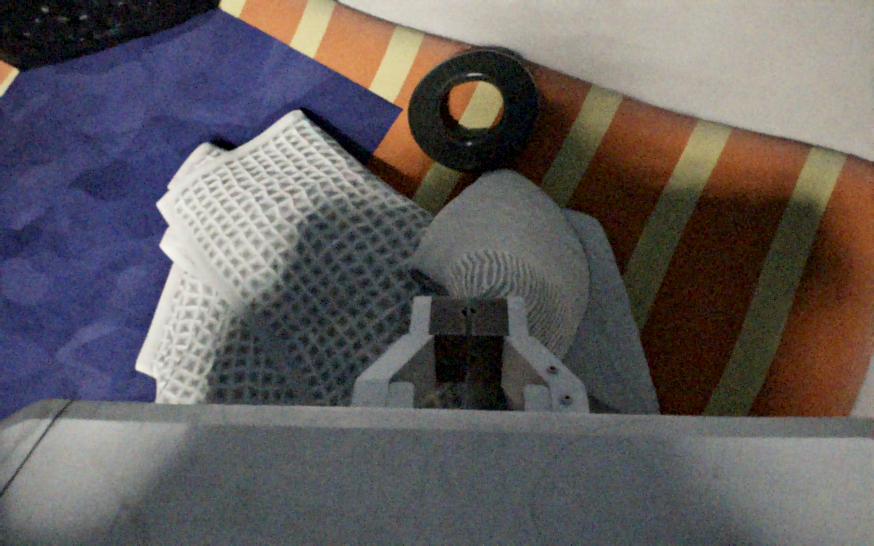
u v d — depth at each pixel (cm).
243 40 31.8
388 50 30.4
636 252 26.5
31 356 30.3
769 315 25.1
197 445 11.8
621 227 26.8
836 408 23.9
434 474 11.1
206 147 29.6
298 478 11.2
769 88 27.1
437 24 30.5
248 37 31.8
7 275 31.5
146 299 29.8
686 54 28.0
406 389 13.7
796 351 24.6
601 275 25.2
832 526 10.0
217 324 27.2
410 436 11.8
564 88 28.4
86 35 30.6
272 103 30.8
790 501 10.4
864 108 26.2
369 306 24.1
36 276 31.2
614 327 24.6
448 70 28.2
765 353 24.8
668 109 27.7
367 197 25.8
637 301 26.1
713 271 25.8
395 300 23.9
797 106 26.7
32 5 27.9
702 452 11.3
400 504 10.7
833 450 11.2
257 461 11.5
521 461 11.3
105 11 29.3
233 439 11.9
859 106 26.2
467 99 29.1
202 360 26.9
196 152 29.5
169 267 30.0
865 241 24.9
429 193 28.6
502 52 29.6
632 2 29.0
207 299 28.1
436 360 15.9
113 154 31.8
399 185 28.9
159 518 10.6
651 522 10.3
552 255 22.2
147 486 11.1
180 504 10.8
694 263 26.0
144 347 28.6
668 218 26.5
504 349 15.4
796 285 25.1
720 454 11.2
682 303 25.8
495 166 27.1
